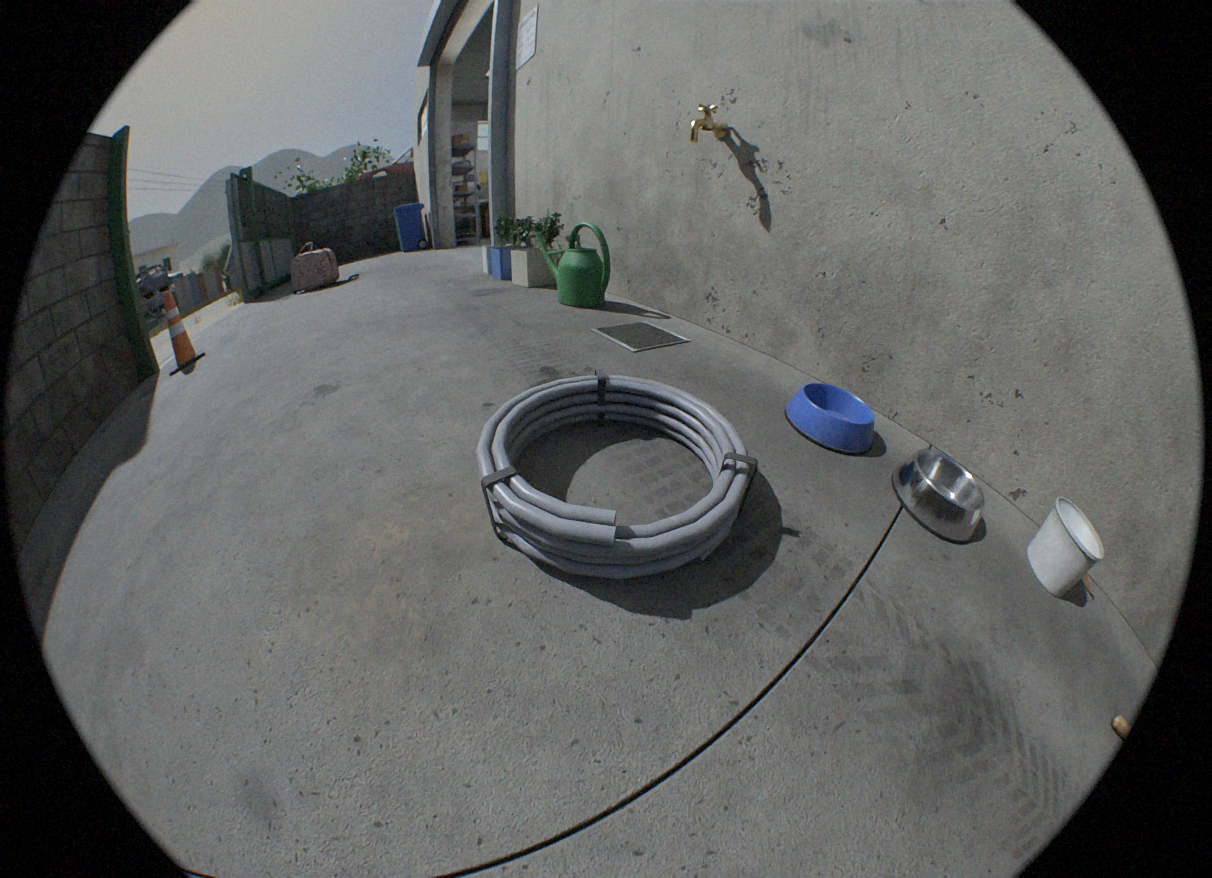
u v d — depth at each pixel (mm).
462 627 276
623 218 1164
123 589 145
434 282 1775
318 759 142
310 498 385
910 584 296
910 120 312
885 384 614
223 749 99
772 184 660
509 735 202
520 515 293
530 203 1735
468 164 4291
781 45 411
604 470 467
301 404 603
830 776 154
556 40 978
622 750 197
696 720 215
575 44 911
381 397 624
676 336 937
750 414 603
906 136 341
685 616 296
